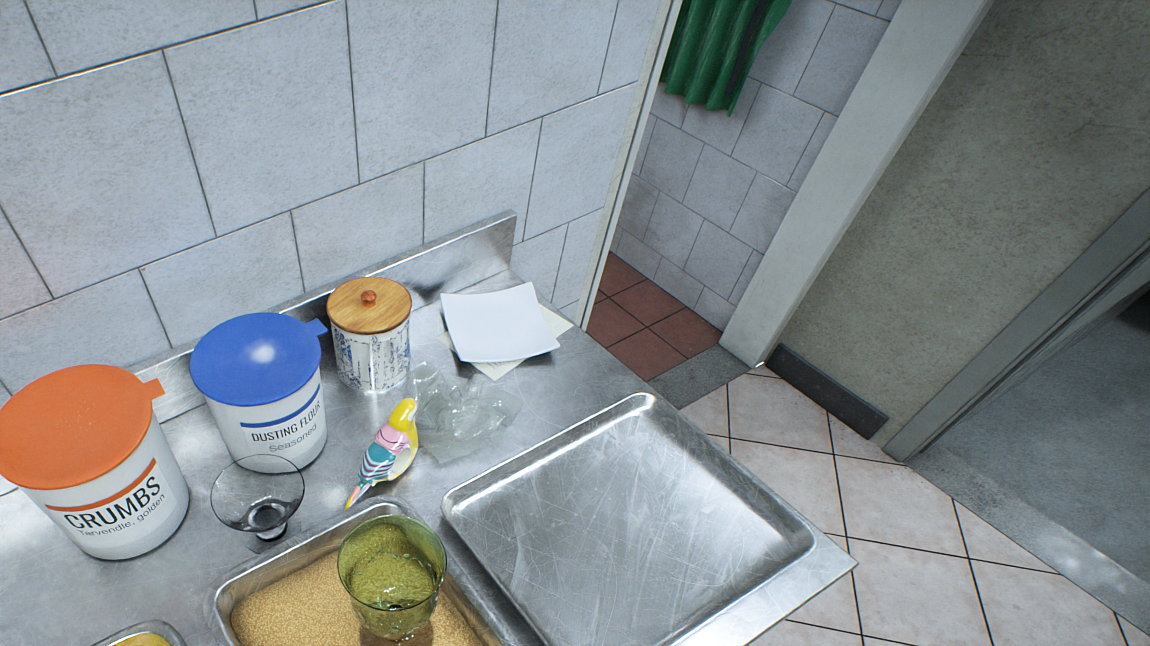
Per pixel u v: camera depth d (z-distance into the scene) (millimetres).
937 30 1361
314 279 900
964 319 1605
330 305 860
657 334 2249
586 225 1131
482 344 963
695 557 757
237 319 796
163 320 818
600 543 773
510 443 866
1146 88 1196
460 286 1039
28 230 657
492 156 908
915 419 1804
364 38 696
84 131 620
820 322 1921
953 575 1700
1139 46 1179
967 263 1547
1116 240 1312
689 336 2238
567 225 1104
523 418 889
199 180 714
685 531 777
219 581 696
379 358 873
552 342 943
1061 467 1873
